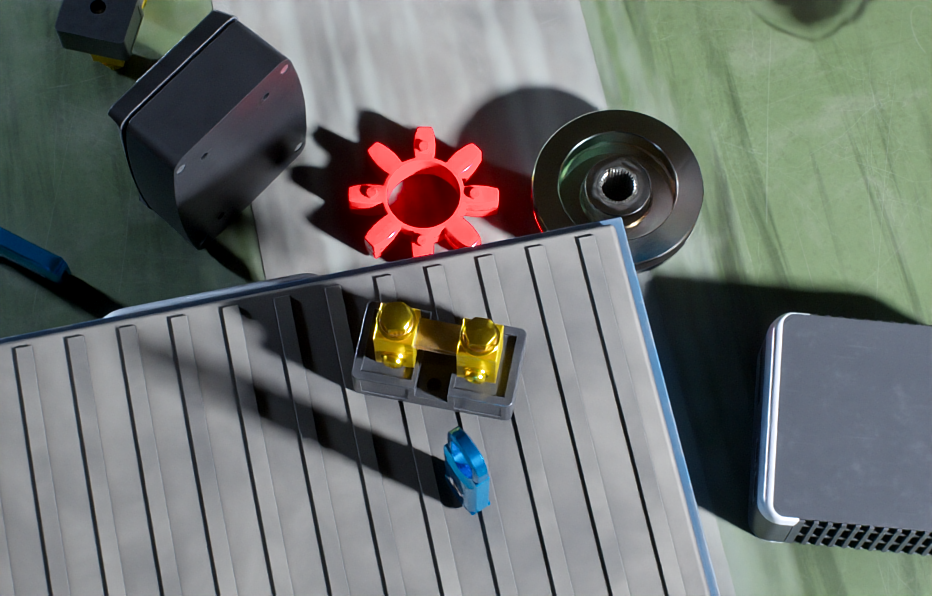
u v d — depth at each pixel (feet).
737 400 3.651
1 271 3.733
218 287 3.723
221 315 3.238
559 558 3.101
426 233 3.685
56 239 3.755
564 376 3.200
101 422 3.178
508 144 3.818
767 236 3.758
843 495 3.432
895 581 3.540
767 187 3.791
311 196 3.782
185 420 3.179
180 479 3.147
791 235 3.758
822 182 3.794
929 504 3.427
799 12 3.912
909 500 3.429
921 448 3.460
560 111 3.841
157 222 3.766
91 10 3.701
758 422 3.553
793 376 3.503
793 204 3.779
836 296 3.718
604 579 3.094
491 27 3.900
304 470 3.152
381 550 3.105
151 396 3.192
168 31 3.900
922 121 3.837
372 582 3.093
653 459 3.158
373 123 3.832
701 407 3.646
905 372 3.506
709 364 3.674
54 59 3.879
